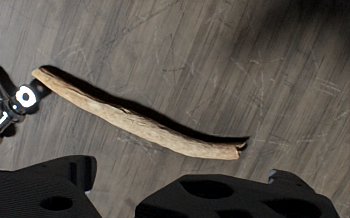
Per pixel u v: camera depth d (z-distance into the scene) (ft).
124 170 0.696
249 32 0.632
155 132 0.638
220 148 0.664
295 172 0.731
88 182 0.352
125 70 0.635
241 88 0.663
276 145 0.707
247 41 0.636
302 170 0.731
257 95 0.670
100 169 0.691
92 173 0.356
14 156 0.668
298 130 0.701
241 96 0.668
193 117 0.673
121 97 0.650
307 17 0.631
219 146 0.666
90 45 0.616
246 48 0.640
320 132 0.707
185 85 0.653
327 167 0.736
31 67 0.618
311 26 0.637
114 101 0.651
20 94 0.599
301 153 0.718
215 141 0.692
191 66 0.643
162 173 0.704
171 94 0.656
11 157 0.668
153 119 0.668
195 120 0.675
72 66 0.624
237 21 0.624
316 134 0.708
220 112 0.674
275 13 0.624
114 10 0.601
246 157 0.709
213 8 0.613
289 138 0.705
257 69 0.654
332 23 0.638
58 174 0.279
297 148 0.714
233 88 0.662
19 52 0.607
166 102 0.660
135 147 0.682
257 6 0.618
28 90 0.598
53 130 0.658
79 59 0.622
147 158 0.692
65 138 0.665
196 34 0.625
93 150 0.677
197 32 0.624
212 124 0.681
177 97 0.658
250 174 0.722
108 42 0.617
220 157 0.670
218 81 0.655
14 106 0.592
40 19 0.593
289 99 0.678
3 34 0.594
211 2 0.610
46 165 0.295
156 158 0.693
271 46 0.643
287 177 0.313
